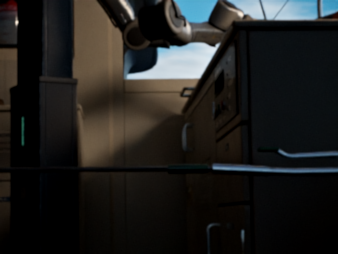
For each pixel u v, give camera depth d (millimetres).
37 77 2267
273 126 1824
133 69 8415
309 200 1812
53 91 2283
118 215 3308
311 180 1817
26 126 2325
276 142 1820
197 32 2429
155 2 2268
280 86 1834
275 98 1831
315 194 1814
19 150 2367
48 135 2263
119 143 3339
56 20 2326
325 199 1814
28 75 2376
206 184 2536
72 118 2304
